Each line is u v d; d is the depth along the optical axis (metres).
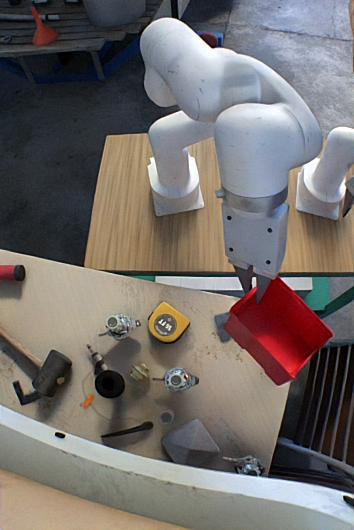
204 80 0.326
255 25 2.319
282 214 0.368
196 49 0.342
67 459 0.262
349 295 1.057
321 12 2.344
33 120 2.073
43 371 0.659
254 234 0.399
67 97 2.122
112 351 0.719
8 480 0.209
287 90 0.320
